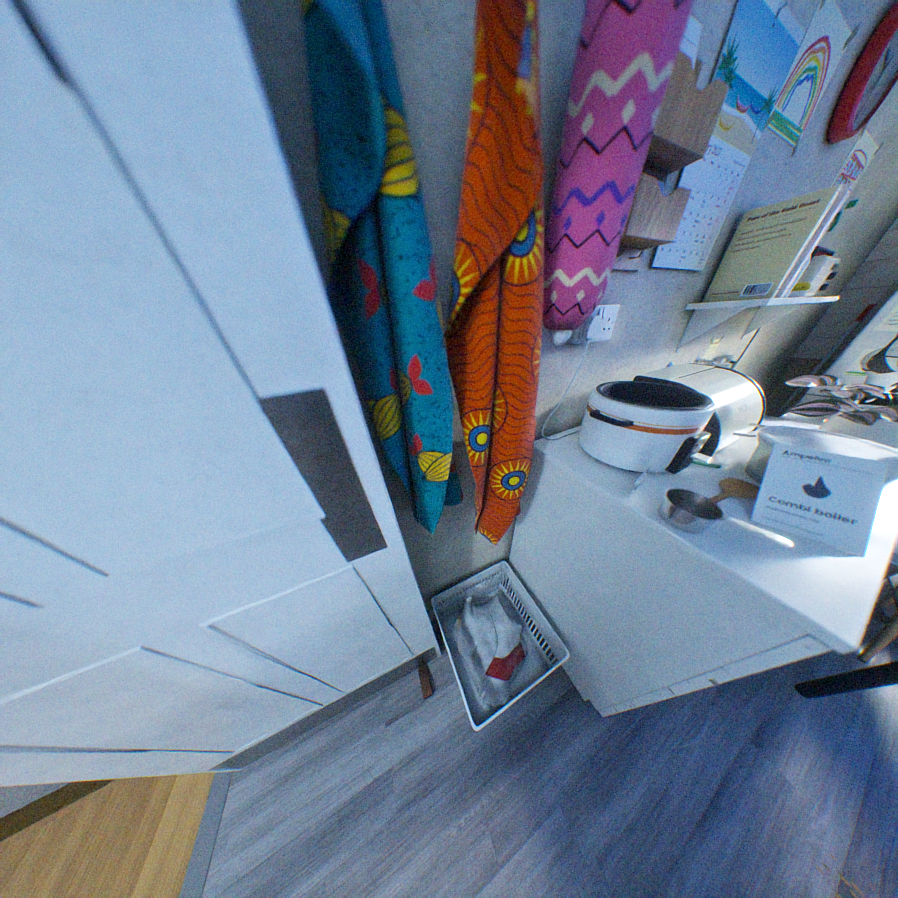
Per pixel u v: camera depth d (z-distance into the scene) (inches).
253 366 8.17
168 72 4.82
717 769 25.03
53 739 12.87
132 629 11.40
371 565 16.86
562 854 21.59
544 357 21.99
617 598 20.40
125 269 5.92
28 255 5.22
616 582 20.04
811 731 26.66
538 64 8.92
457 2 9.40
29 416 6.47
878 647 30.37
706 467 20.15
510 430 16.87
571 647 29.95
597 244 13.03
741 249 24.28
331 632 19.34
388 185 8.79
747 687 30.45
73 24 4.19
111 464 7.83
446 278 14.84
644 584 17.49
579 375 25.61
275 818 24.30
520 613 39.33
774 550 12.88
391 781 26.12
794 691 29.67
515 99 9.10
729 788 23.91
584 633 26.45
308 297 7.84
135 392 7.19
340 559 15.18
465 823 23.45
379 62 7.33
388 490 21.79
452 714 30.67
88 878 21.68
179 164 5.47
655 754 26.37
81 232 5.37
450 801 24.70
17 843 23.45
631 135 10.40
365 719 30.73
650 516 15.83
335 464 11.47
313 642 19.00
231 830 23.76
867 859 19.97
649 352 29.58
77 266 5.58
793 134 21.53
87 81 4.51
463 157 12.11
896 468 12.75
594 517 20.48
